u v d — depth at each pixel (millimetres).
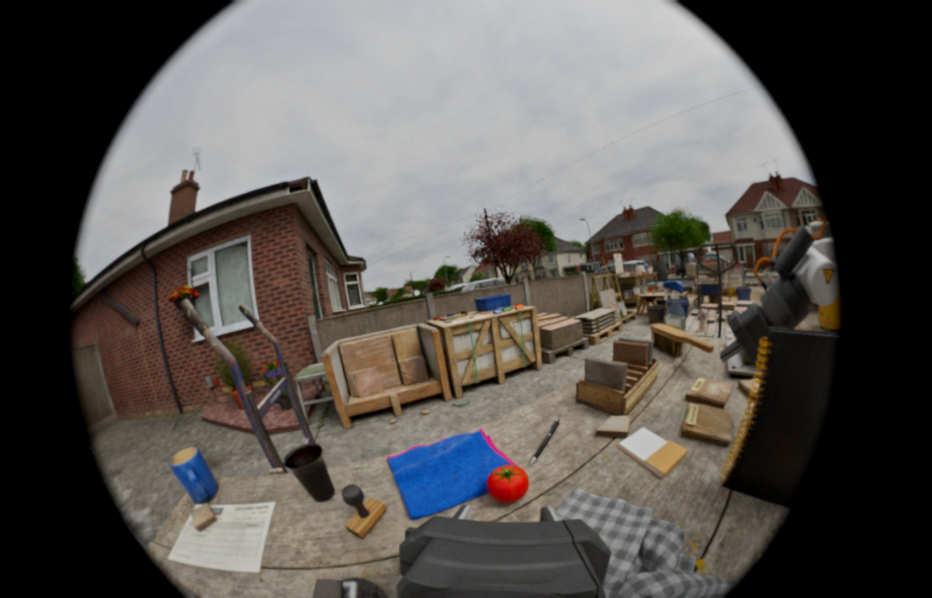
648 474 197
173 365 1853
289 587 92
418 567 58
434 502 252
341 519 221
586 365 424
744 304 1478
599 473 240
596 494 207
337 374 1986
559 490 237
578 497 212
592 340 2932
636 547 103
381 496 274
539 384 2174
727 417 180
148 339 1560
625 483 203
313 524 203
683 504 122
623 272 4907
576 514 187
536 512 212
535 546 72
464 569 58
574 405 440
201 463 194
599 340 2944
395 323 3245
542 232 24238
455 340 2227
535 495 241
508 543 76
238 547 113
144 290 1472
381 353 2441
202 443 1261
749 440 85
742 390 212
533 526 89
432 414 1969
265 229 2494
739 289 2204
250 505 201
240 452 1289
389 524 220
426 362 2757
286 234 2641
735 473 90
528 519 204
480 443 362
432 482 294
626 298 4914
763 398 79
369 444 1569
